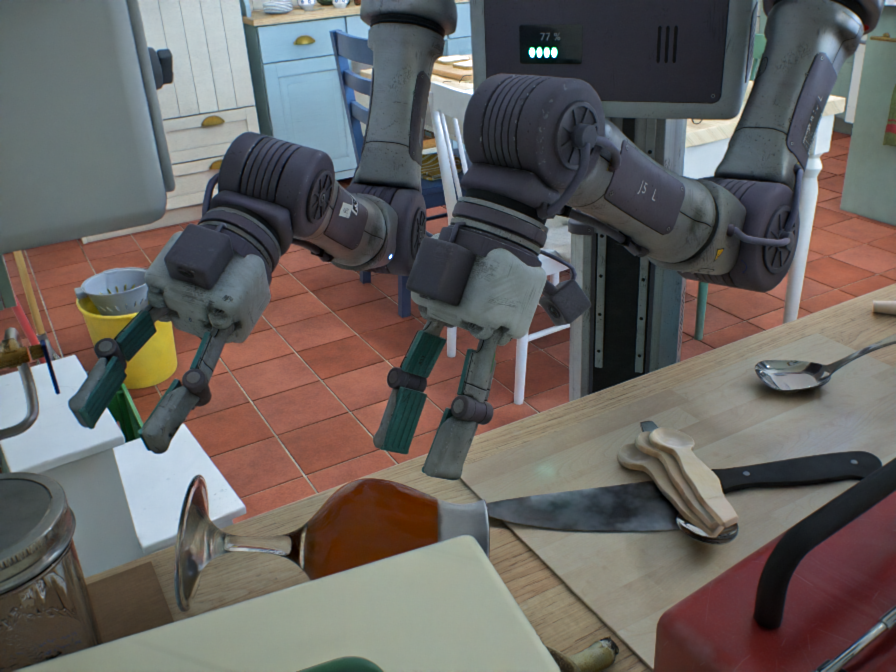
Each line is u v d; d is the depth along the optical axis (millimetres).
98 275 2850
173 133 3997
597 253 1213
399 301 3103
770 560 346
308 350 2919
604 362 1286
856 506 361
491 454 735
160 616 579
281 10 4120
